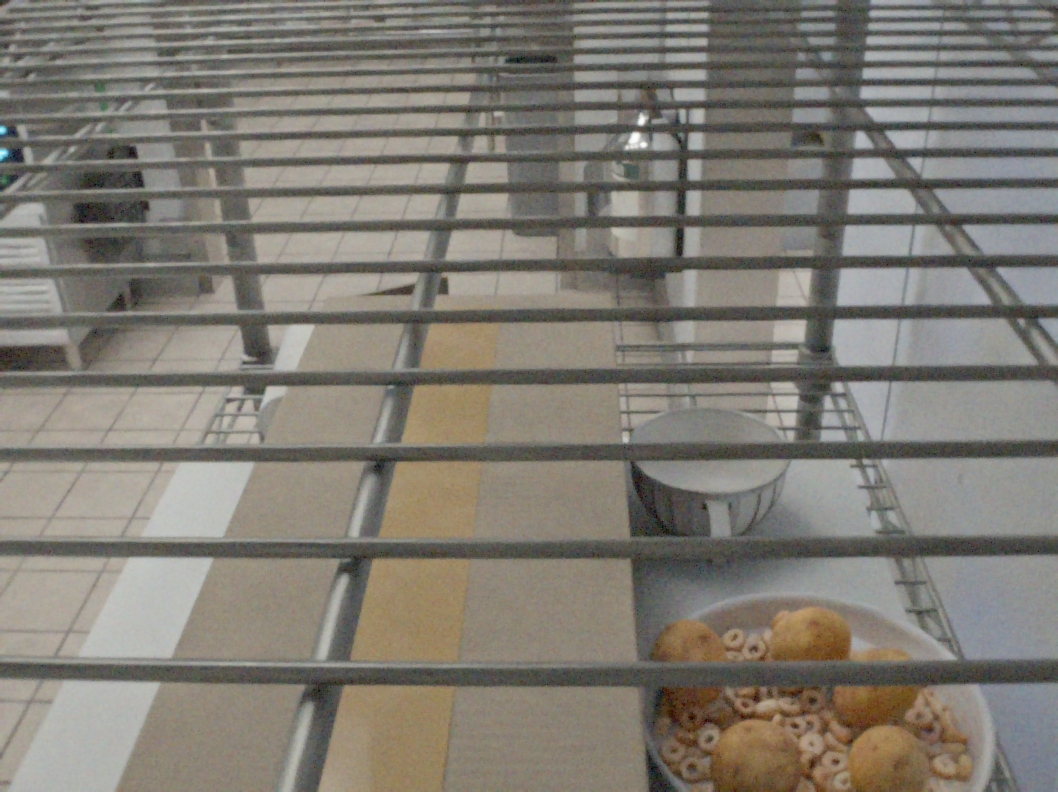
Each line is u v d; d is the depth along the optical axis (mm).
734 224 274
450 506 565
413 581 515
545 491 575
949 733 514
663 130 342
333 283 3928
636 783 411
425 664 142
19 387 214
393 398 208
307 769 132
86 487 2864
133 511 2767
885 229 1022
